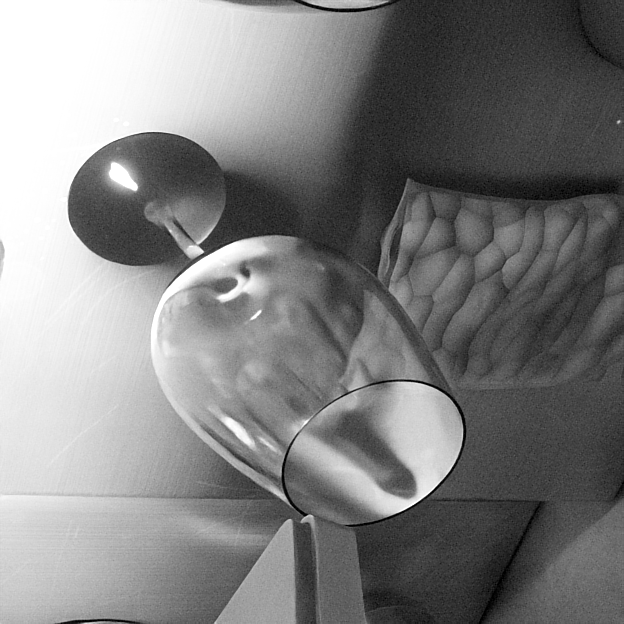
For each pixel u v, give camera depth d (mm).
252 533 737
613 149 615
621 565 752
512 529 823
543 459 711
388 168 572
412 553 798
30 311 541
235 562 744
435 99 562
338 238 581
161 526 708
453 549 811
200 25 503
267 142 542
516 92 576
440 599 833
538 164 602
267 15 511
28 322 543
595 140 608
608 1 539
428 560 808
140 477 609
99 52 493
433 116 566
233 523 728
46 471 587
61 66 490
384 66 544
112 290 551
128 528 700
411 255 574
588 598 775
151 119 516
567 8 563
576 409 700
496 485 707
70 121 503
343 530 136
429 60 551
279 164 550
